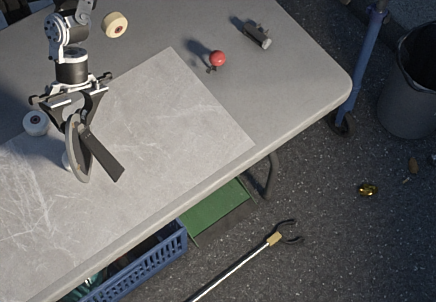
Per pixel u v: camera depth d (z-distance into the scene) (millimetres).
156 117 1381
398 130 2183
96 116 1379
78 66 1111
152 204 1291
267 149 1359
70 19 1061
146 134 1362
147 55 1454
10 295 1207
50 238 1256
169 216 1286
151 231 1285
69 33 1069
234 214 2075
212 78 1430
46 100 1114
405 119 2106
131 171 1323
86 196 1296
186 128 1371
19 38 1466
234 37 1481
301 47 1471
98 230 1265
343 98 1425
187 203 1298
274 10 1517
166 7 1515
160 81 1423
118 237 1259
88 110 1199
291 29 1493
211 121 1380
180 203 1294
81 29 1085
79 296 1861
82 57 1110
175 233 1818
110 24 1329
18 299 1203
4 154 1335
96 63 1441
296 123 1382
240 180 2102
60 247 1248
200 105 1397
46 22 1079
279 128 1376
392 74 2047
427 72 2183
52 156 1335
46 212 1280
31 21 1488
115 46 1463
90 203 1290
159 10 1511
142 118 1380
